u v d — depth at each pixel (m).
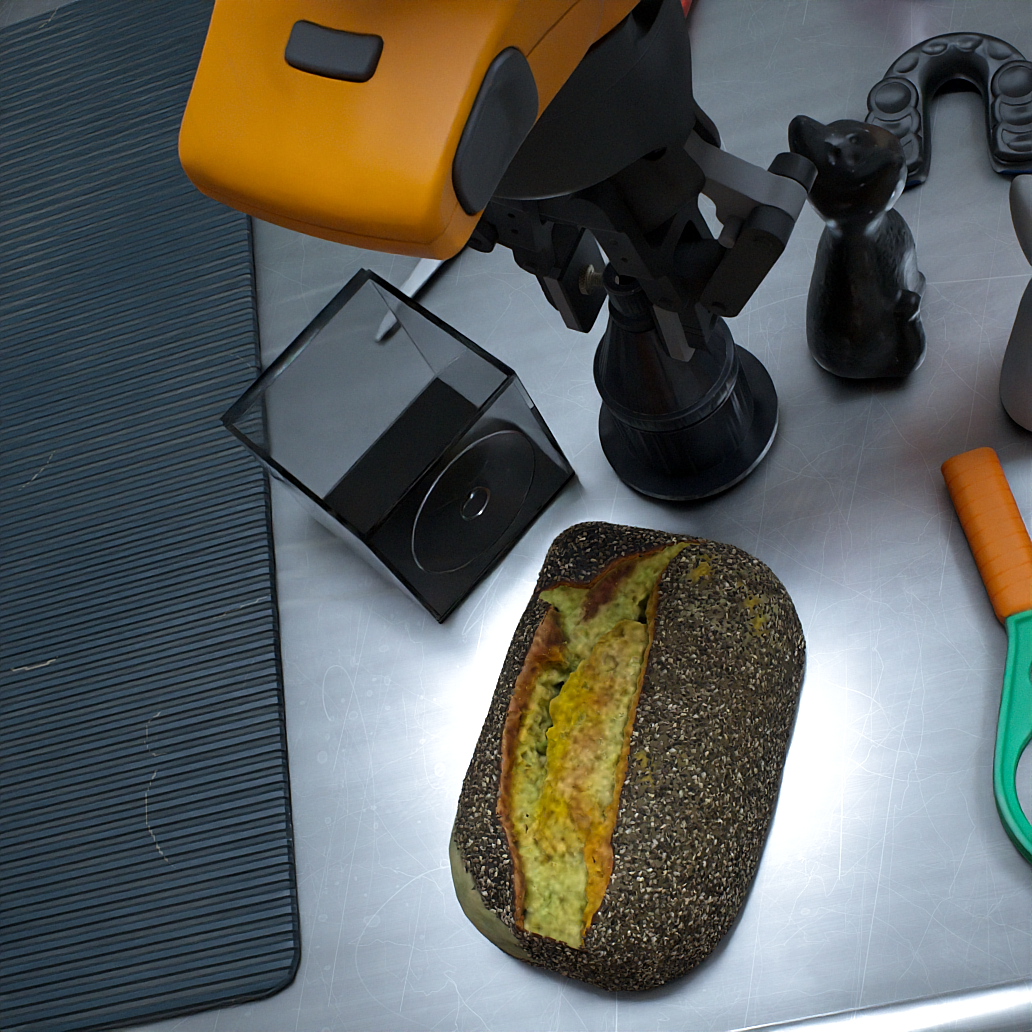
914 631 0.522
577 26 0.321
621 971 0.473
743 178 0.406
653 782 0.471
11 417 0.671
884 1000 0.476
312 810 0.559
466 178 0.309
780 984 0.487
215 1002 0.533
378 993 0.523
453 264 0.643
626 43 0.351
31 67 0.762
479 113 0.305
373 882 0.540
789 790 0.512
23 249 0.711
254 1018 0.532
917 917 0.483
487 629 0.568
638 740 0.477
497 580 0.576
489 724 0.503
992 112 0.581
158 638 0.601
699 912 0.470
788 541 0.548
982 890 0.481
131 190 0.707
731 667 0.483
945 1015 0.463
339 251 0.664
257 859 0.550
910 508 0.540
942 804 0.496
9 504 0.651
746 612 0.490
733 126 0.631
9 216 0.723
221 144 0.320
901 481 0.545
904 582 0.530
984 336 0.559
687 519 0.563
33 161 0.733
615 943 0.463
